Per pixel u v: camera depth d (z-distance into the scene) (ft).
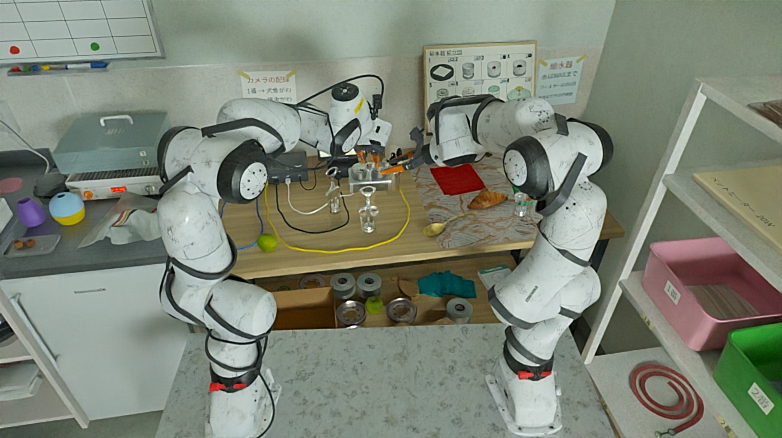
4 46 5.128
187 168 2.840
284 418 3.995
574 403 4.133
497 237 5.307
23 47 5.164
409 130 6.626
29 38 5.123
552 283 3.285
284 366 4.379
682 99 5.108
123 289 5.023
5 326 5.688
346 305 7.176
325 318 7.062
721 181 3.523
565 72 6.495
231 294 3.350
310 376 4.303
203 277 3.061
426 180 6.146
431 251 5.123
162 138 2.977
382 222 5.488
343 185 6.043
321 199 5.811
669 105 5.299
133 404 6.172
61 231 4.995
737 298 4.156
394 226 5.436
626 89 5.983
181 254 2.940
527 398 3.883
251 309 3.304
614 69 6.177
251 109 3.017
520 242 5.255
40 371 6.568
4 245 4.820
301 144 6.474
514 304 3.394
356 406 4.086
